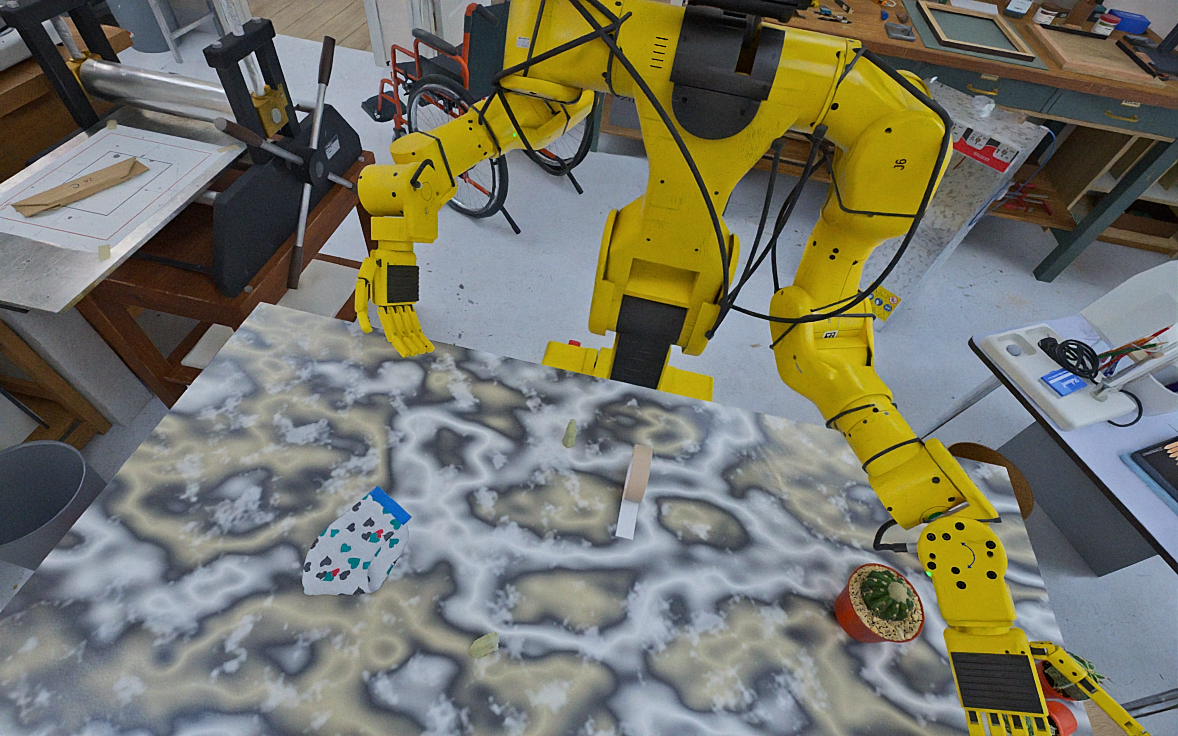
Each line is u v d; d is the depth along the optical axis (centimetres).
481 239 249.5
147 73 125.5
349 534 80.2
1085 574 176.9
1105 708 56.0
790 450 97.7
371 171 81.0
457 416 95.0
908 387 219.8
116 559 75.2
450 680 70.3
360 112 306.7
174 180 119.5
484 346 210.5
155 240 138.3
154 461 84.4
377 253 81.6
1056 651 58.6
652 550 83.7
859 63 59.2
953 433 207.5
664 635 76.3
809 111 61.9
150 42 319.4
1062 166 298.3
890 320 236.8
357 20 381.3
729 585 81.6
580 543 83.2
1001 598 58.0
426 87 219.5
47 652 67.8
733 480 92.7
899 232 68.7
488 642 69.5
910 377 223.3
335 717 66.7
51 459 142.8
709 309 91.3
